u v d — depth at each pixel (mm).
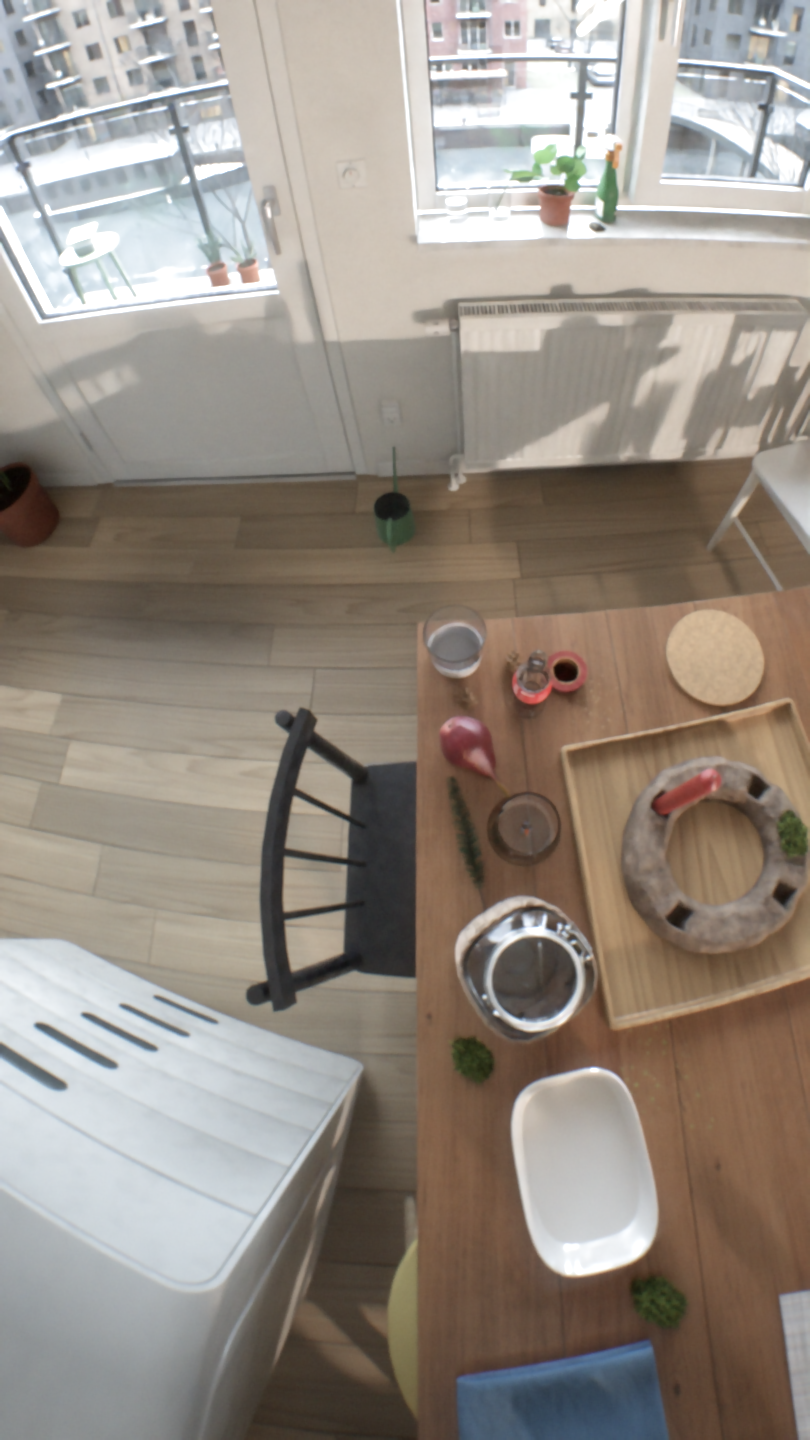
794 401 1810
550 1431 197
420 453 1974
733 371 1572
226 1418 222
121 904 1073
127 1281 228
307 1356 460
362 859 840
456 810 649
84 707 1449
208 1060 668
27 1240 238
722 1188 326
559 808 656
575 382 1604
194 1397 188
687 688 747
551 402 1659
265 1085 639
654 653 799
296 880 1142
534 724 741
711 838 599
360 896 795
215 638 1619
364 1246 595
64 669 1533
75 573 1789
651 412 1693
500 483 1994
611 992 486
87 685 1499
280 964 495
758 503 1852
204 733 1409
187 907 1083
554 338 1492
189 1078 586
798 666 754
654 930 524
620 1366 224
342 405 1807
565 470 2018
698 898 549
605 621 844
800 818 582
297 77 1088
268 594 1725
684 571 1695
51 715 1424
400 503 1872
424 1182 358
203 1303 229
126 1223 279
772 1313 241
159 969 973
